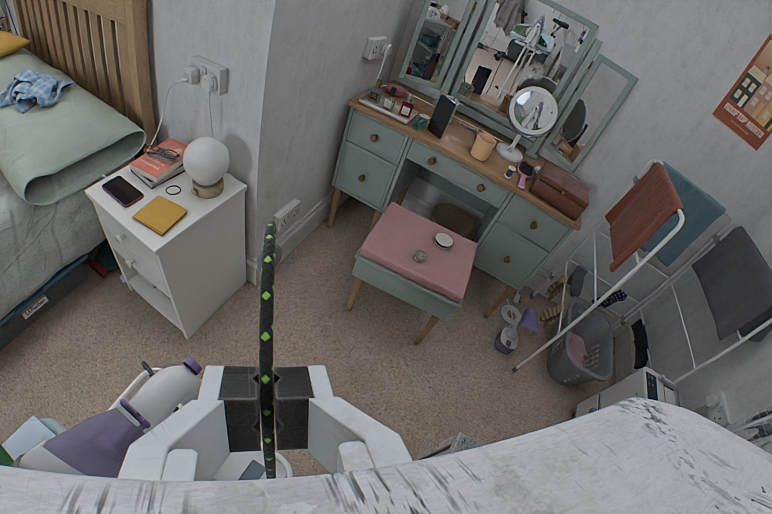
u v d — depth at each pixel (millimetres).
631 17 1090
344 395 1301
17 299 820
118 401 357
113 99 1131
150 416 213
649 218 1094
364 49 1276
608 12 1120
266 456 90
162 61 982
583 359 1662
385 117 1340
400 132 1362
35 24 1105
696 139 1225
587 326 1806
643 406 72
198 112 1050
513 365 1641
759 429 632
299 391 80
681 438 59
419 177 1952
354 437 68
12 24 1313
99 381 988
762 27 852
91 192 876
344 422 71
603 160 1482
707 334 1279
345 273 1720
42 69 1064
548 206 1268
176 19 857
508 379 1576
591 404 1397
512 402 1494
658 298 1736
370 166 1515
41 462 120
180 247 946
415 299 1327
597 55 1239
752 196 1211
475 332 1716
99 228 1078
